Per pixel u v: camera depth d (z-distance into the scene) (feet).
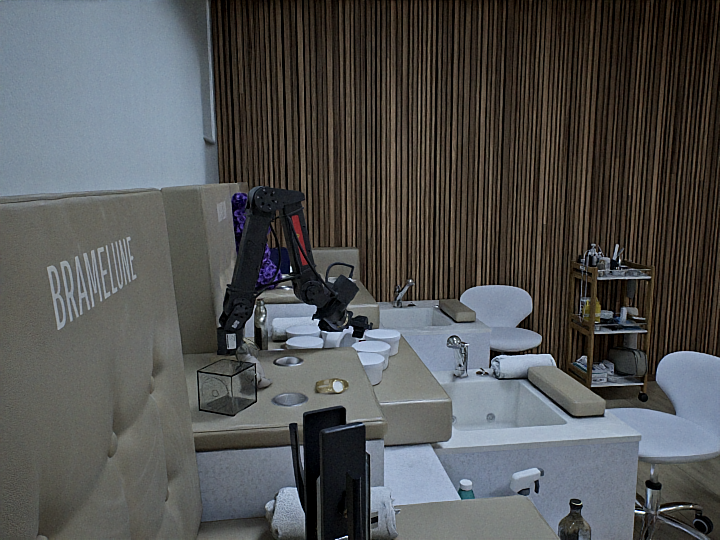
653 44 11.781
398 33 11.057
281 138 11.056
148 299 2.466
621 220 12.275
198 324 4.650
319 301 4.621
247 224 4.391
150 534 2.204
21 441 1.264
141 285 2.373
